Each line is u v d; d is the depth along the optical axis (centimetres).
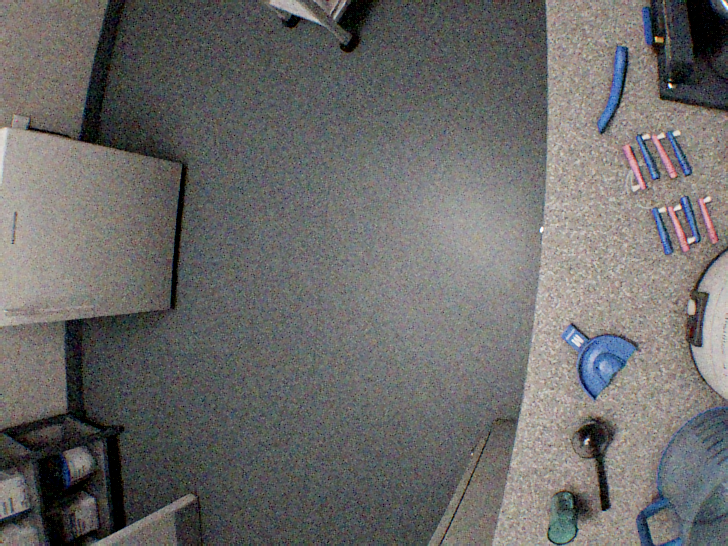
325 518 172.3
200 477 192.3
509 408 149.0
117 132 205.8
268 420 179.4
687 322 50.8
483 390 151.9
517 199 147.3
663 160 53.8
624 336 57.1
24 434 183.7
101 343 211.0
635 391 56.5
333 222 168.7
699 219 53.0
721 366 40.2
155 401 199.5
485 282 151.4
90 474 195.4
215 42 186.0
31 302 127.7
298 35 172.5
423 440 159.0
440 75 154.5
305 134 171.9
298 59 172.6
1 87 156.5
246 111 180.5
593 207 58.3
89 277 149.2
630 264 56.7
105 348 210.0
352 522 168.5
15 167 116.9
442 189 155.5
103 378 211.4
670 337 54.8
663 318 55.1
